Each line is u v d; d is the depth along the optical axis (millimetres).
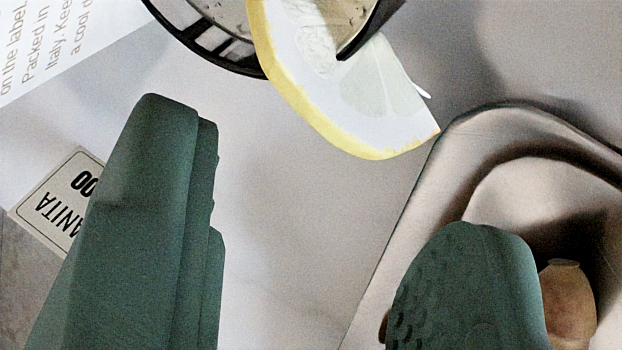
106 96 514
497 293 127
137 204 105
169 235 103
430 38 378
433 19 373
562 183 372
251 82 447
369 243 456
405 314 147
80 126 542
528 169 378
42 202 527
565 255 389
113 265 97
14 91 354
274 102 445
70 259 100
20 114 572
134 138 116
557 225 383
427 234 415
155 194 108
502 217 397
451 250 139
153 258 100
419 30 379
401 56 390
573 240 383
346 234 462
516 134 362
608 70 341
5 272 2726
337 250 471
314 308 504
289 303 514
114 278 95
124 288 95
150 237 102
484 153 379
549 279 372
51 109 550
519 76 364
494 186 392
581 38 341
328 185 452
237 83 452
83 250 96
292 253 492
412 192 397
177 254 102
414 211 403
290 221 480
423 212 404
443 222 411
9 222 2562
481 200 399
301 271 495
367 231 453
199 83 467
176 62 469
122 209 103
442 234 145
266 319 533
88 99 525
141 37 474
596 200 367
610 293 385
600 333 398
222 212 507
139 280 97
